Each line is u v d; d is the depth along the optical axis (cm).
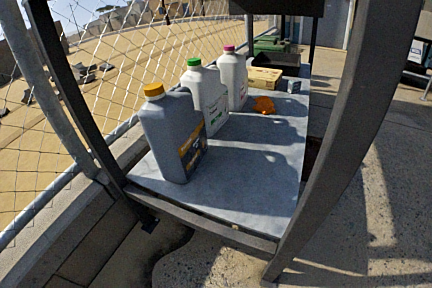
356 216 67.9
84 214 51.7
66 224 46.3
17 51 31.2
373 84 11.4
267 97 92.7
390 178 79.1
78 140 53.6
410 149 92.2
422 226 55.4
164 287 56.3
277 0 81.7
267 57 147.3
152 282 57.7
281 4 82.2
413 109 129.1
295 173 54.7
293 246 31.4
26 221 40.0
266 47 165.2
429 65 260.0
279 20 320.0
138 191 56.4
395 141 100.0
